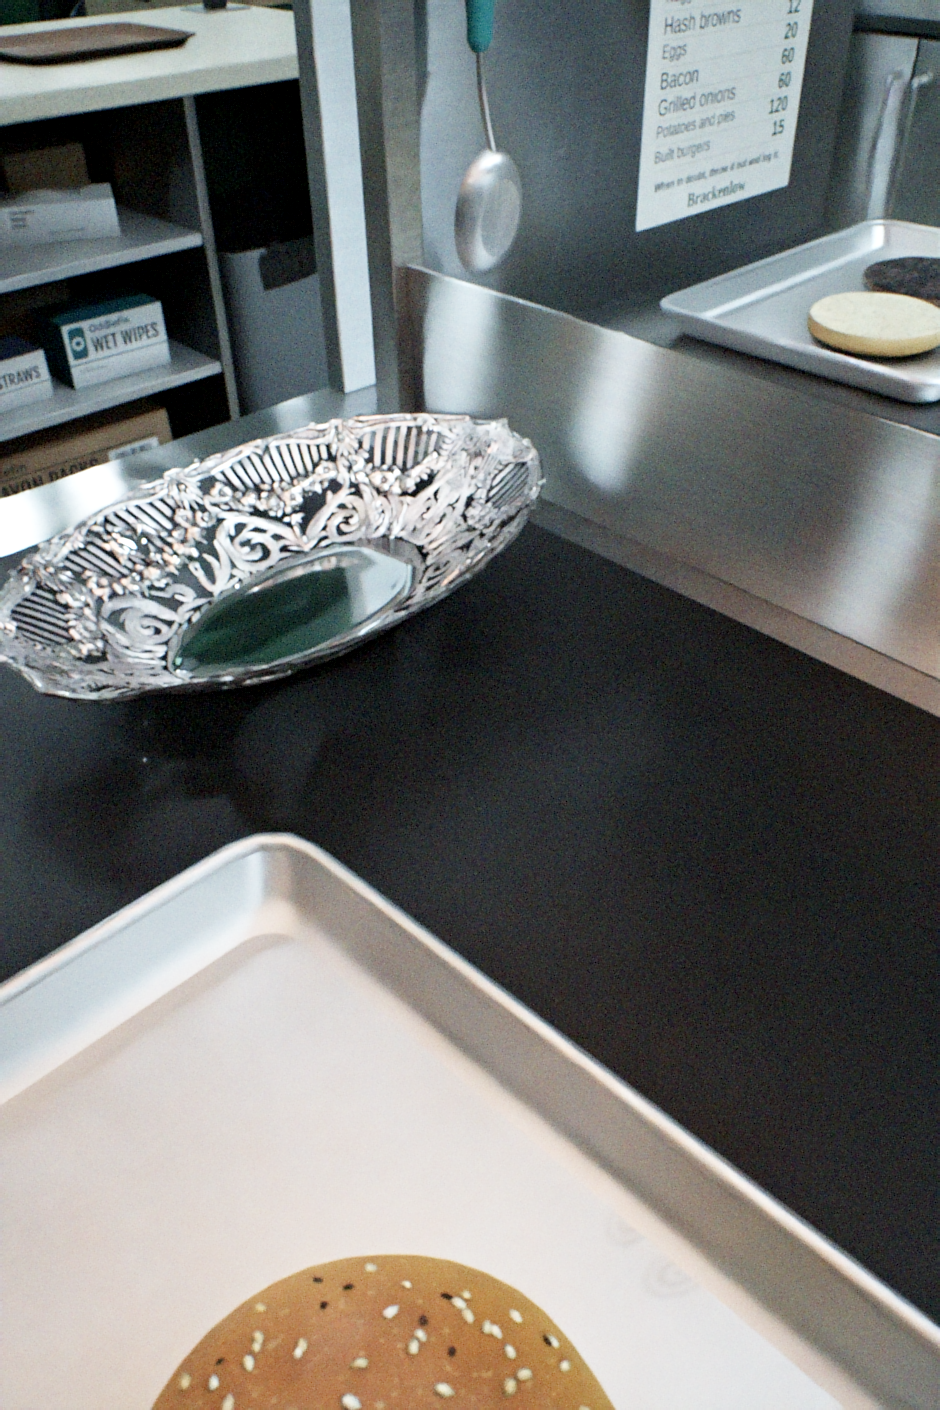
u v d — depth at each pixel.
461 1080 0.357
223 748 0.489
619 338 0.579
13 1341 0.297
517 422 0.661
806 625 0.563
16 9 4.306
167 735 0.497
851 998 0.381
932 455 0.481
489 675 0.529
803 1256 0.292
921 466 0.487
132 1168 0.335
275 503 0.608
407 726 0.500
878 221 1.040
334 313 0.769
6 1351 0.295
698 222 0.984
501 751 0.485
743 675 0.526
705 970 0.391
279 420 0.767
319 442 0.628
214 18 2.412
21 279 1.912
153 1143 0.341
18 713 0.511
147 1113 0.349
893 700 0.510
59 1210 0.325
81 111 1.820
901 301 0.875
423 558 0.600
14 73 1.893
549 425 0.643
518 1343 0.226
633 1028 0.373
